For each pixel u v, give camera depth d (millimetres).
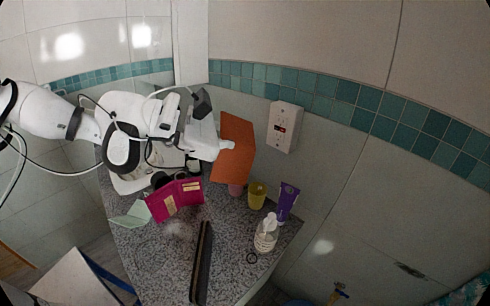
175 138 305
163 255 390
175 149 832
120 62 828
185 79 530
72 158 784
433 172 213
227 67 513
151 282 318
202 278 283
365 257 382
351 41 253
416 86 200
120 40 766
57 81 580
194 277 272
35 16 338
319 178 425
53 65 529
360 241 383
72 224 861
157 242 422
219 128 447
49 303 146
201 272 285
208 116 433
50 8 380
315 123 381
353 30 241
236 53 465
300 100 386
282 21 331
